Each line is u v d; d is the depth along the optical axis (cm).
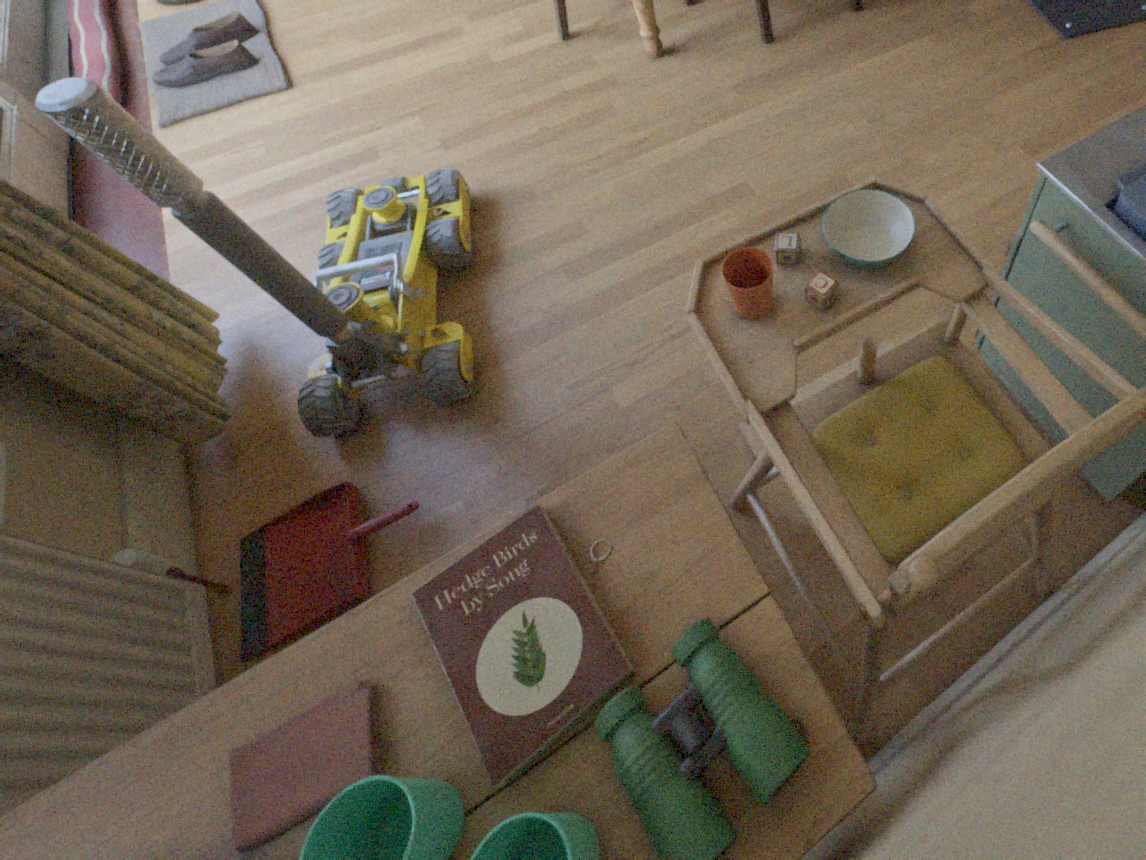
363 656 63.1
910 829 49.6
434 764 58.6
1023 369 89.7
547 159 204.3
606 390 160.6
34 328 110.1
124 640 101.3
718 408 159.1
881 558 75.0
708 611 66.5
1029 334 136.5
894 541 86.6
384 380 144.8
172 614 112.2
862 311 91.0
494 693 60.0
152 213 185.6
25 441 114.6
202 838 55.2
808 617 133.8
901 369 103.9
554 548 67.4
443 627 62.9
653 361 165.6
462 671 60.9
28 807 55.9
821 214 102.2
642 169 203.4
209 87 215.5
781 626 66.0
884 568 74.3
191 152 200.1
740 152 209.4
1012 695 70.7
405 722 60.3
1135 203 101.3
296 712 60.4
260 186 193.4
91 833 55.1
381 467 147.7
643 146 209.2
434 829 51.6
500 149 205.9
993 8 261.2
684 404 159.3
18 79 202.5
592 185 198.8
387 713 60.6
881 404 97.8
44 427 119.6
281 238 182.9
